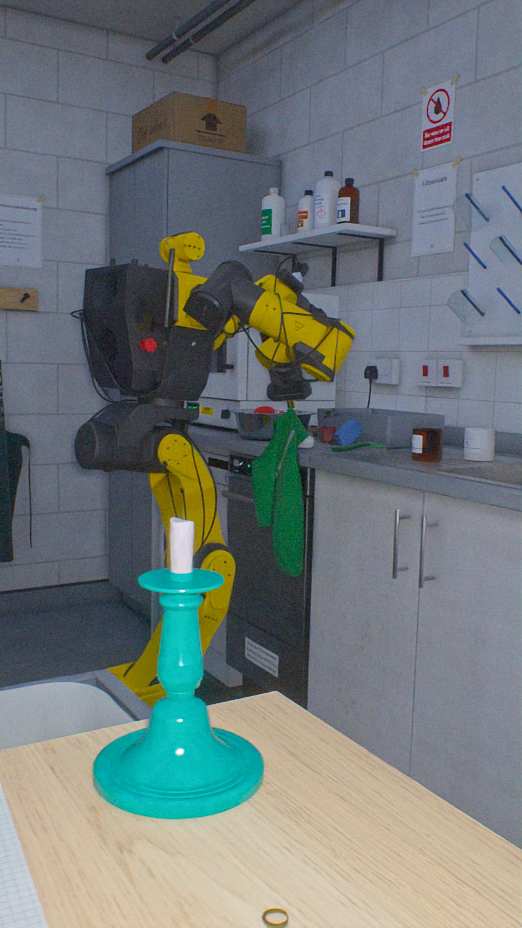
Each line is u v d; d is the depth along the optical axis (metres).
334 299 2.985
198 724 0.469
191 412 2.052
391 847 0.414
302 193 3.299
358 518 2.136
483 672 1.779
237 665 2.730
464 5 2.503
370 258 2.951
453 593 1.848
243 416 2.618
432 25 2.626
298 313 1.811
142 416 1.958
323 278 3.202
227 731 0.523
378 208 2.900
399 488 1.992
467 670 1.820
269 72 3.469
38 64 3.436
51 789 0.463
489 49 2.427
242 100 3.670
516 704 1.702
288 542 2.286
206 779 0.458
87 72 3.547
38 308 3.561
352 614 2.176
